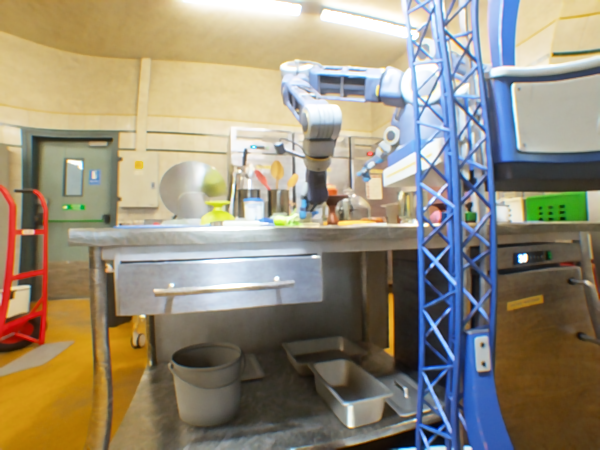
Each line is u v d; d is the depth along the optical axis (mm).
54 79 3737
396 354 1497
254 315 1575
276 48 3989
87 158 3902
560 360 1087
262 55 4151
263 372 1296
